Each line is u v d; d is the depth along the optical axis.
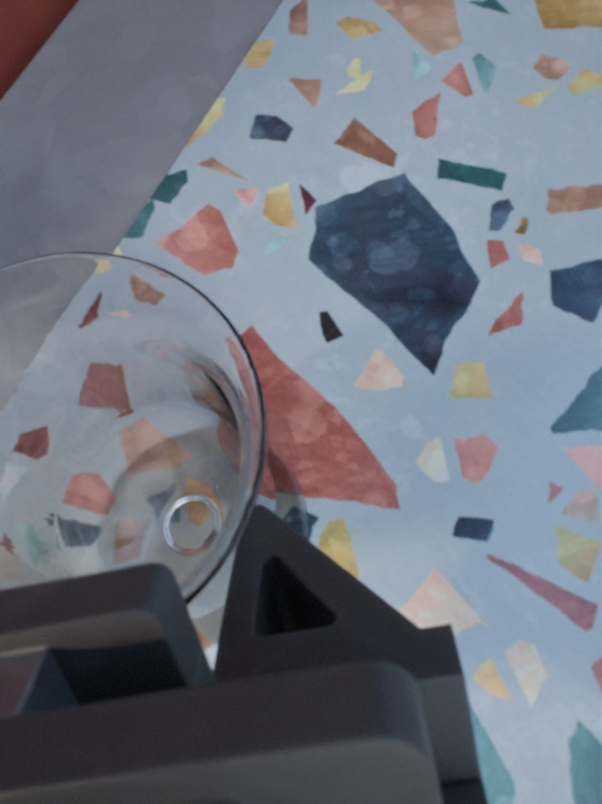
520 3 0.276
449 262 0.240
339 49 0.275
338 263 0.243
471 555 0.206
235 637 0.093
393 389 0.226
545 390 0.222
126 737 0.052
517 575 0.204
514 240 0.241
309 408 0.225
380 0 0.282
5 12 0.279
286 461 0.220
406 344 0.231
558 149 0.252
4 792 0.050
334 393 0.227
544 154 0.252
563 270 0.236
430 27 0.275
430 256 0.241
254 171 0.258
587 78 0.262
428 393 0.224
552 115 0.257
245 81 0.272
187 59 0.281
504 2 0.277
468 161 0.253
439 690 0.080
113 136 0.270
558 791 0.185
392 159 0.256
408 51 0.272
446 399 0.223
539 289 0.234
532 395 0.222
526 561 0.205
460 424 0.220
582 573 0.203
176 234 0.251
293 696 0.052
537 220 0.243
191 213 0.254
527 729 0.190
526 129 0.256
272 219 0.250
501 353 0.227
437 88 0.265
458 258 0.240
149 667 0.068
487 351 0.228
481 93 0.263
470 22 0.275
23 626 0.066
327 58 0.273
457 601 0.202
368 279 0.240
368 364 0.229
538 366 0.225
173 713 0.053
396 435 0.220
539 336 0.228
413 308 0.235
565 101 0.259
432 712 0.082
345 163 0.256
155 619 0.065
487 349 0.228
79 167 0.267
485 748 0.189
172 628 0.068
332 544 0.210
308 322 0.236
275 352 0.233
